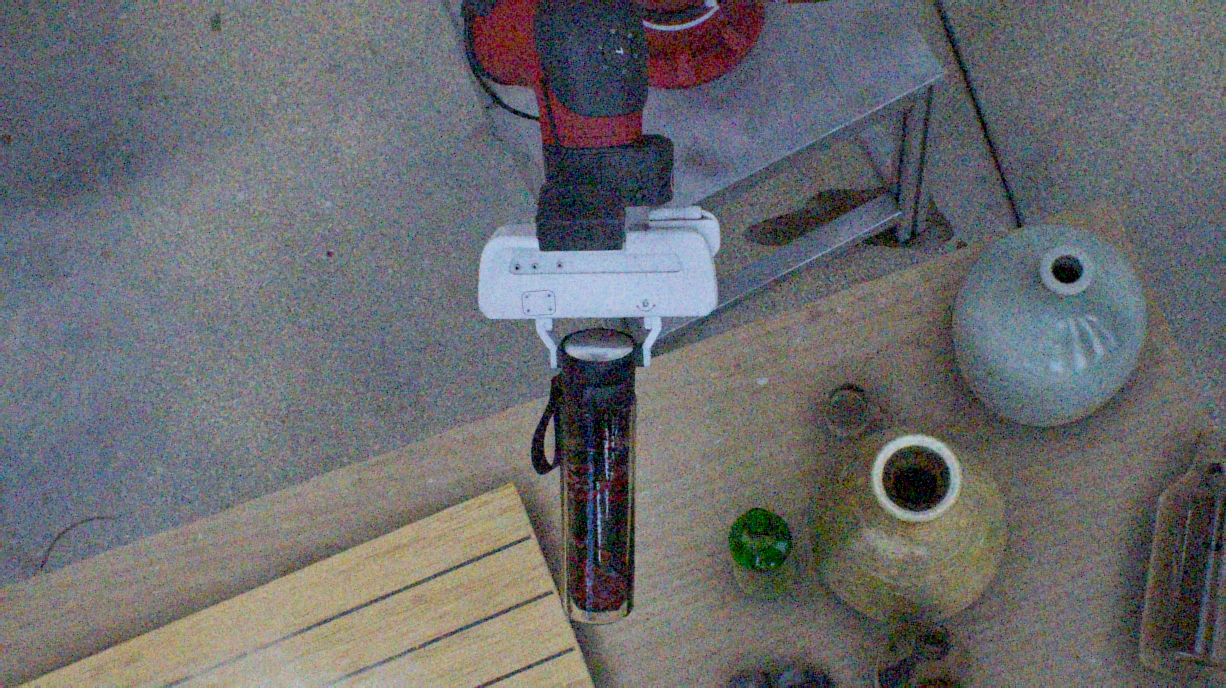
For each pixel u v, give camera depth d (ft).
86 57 10.318
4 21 10.425
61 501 9.632
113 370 9.803
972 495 6.191
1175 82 9.718
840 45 7.987
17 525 9.618
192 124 10.150
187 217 10.003
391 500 6.963
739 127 7.925
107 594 6.961
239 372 9.738
